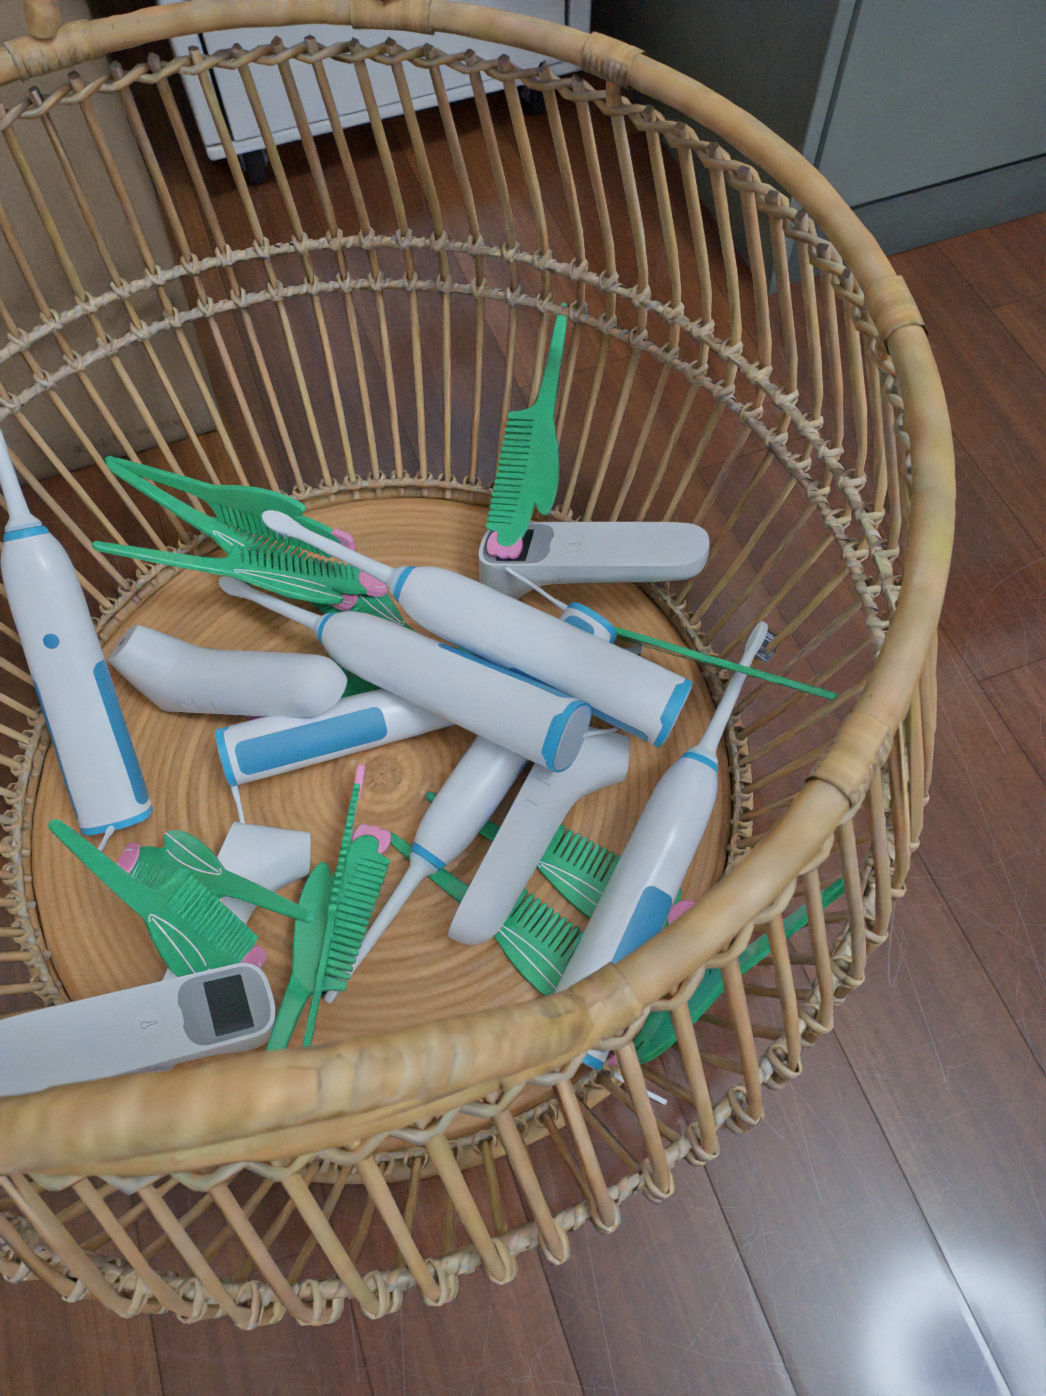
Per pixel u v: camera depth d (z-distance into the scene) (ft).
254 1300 1.027
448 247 1.767
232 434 2.321
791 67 2.083
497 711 1.655
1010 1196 1.565
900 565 2.112
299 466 2.273
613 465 2.254
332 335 2.461
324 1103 0.511
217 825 1.854
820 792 0.778
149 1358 1.493
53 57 1.276
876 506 1.452
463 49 2.507
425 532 2.152
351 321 1.937
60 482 2.268
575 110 2.849
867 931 1.184
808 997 1.169
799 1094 1.640
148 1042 1.463
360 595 2.020
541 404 1.964
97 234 1.610
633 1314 1.505
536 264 1.739
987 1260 1.526
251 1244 0.838
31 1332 1.512
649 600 2.059
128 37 1.295
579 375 2.381
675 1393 1.458
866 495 2.199
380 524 2.163
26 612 1.667
